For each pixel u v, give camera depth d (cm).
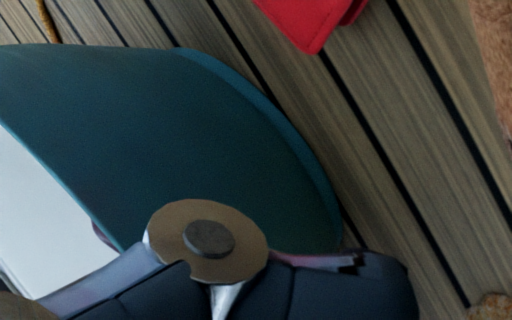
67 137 32.0
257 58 37.6
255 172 35.2
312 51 29.9
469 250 33.3
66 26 53.2
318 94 35.5
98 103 34.0
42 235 52.5
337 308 11.9
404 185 34.4
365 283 12.0
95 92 34.5
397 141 32.9
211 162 34.0
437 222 34.0
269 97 38.9
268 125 37.7
